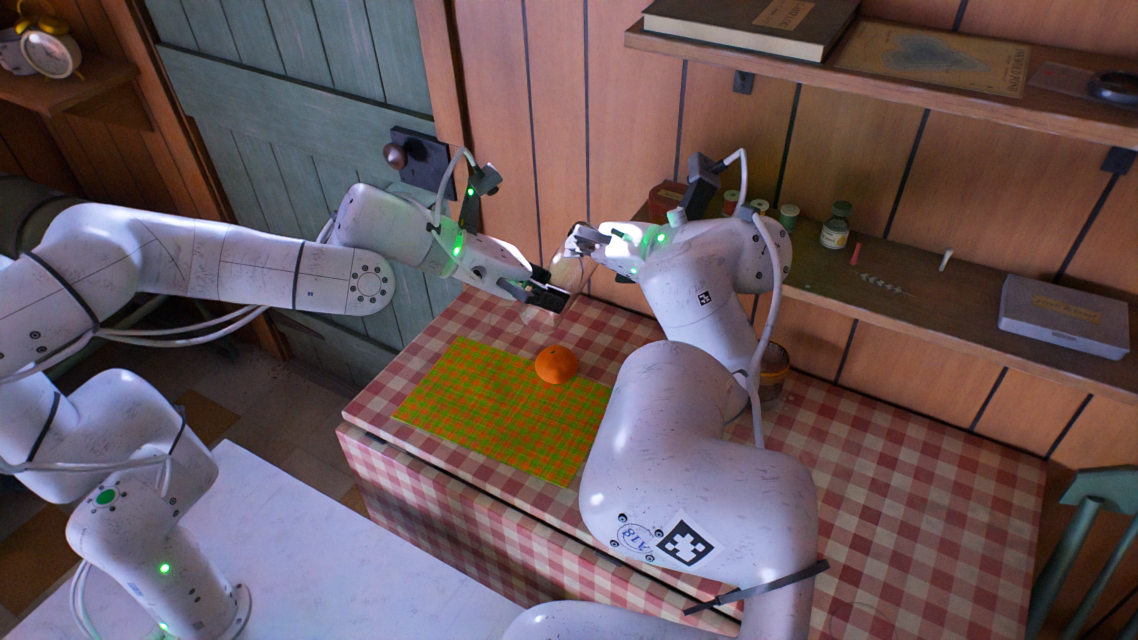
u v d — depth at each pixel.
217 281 0.766
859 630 0.887
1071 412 0.994
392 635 1.026
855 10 0.813
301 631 1.035
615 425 0.467
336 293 0.783
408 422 1.145
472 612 1.045
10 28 1.650
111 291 0.670
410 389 1.198
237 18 1.416
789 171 0.988
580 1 0.992
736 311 0.657
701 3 0.809
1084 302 0.842
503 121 1.200
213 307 2.338
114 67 1.664
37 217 1.741
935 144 0.867
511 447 1.103
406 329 1.824
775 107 0.942
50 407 0.765
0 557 1.828
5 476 1.920
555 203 1.255
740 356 0.661
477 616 1.041
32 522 1.898
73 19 1.694
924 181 0.902
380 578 1.088
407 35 1.216
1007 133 0.820
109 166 2.087
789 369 1.199
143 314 1.869
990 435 1.086
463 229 0.910
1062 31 0.735
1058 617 1.248
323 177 1.599
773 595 0.401
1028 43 0.752
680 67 0.976
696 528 0.414
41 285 0.642
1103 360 0.804
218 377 2.249
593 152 1.143
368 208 0.836
